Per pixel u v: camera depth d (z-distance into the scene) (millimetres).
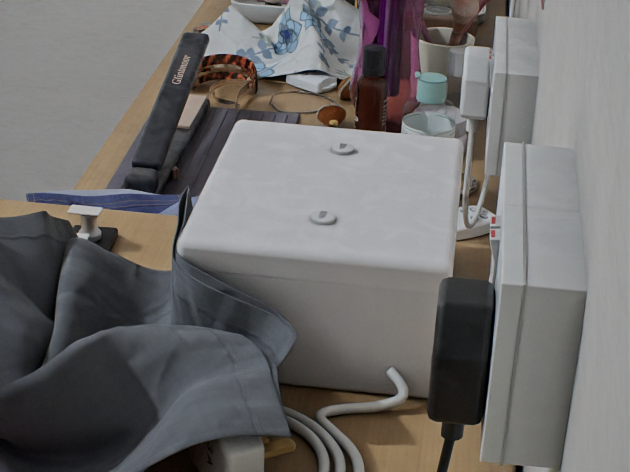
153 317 914
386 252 821
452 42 1602
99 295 891
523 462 578
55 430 751
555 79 851
